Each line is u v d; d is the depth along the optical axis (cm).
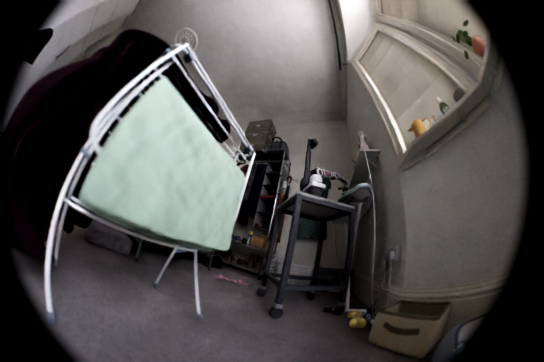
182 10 130.3
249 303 70.7
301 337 36.5
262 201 214.6
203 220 38.3
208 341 25.9
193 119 34.7
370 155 107.1
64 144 16.2
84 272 20.3
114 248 57.7
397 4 35.9
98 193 14.1
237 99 306.5
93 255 35.3
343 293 64.3
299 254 187.1
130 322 17.2
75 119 18.4
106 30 65.8
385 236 77.8
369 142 129.5
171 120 28.3
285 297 94.3
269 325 46.2
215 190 43.3
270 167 241.9
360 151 107.0
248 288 103.6
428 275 28.8
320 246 112.4
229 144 296.5
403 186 62.5
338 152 247.3
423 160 50.9
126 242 67.2
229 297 73.2
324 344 29.7
